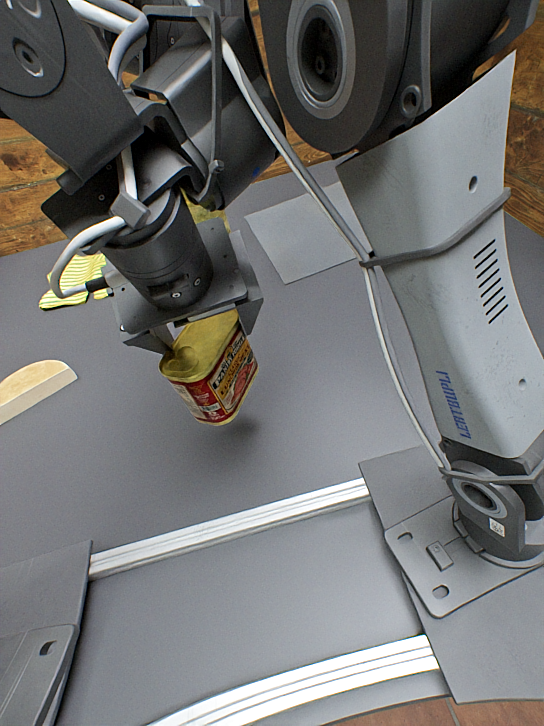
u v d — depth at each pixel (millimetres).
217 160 203
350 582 364
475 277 197
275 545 399
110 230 190
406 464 400
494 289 207
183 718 315
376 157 168
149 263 225
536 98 595
